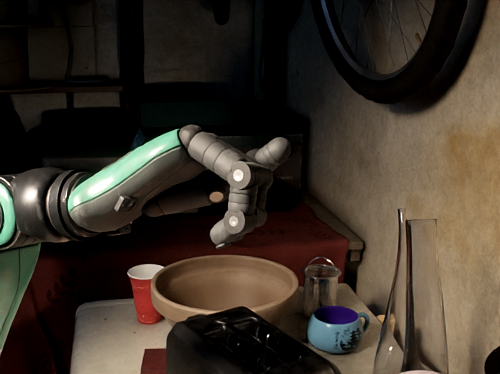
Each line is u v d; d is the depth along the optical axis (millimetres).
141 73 2673
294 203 2071
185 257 1626
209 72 2955
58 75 2794
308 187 2274
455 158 1261
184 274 1333
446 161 1297
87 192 554
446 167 1298
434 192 1355
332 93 1977
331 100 1989
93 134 2303
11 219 592
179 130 543
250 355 889
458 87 1234
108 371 1143
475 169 1188
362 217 1775
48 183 585
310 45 2175
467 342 1234
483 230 1168
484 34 1130
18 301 664
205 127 2348
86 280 1582
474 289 1205
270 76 2573
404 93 1264
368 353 1224
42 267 1555
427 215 1391
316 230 1811
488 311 1157
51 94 2826
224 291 1354
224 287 1357
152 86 2915
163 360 1086
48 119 2851
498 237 1120
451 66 1256
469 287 1224
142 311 1318
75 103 2859
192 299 1324
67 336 1618
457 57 1231
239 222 507
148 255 1610
